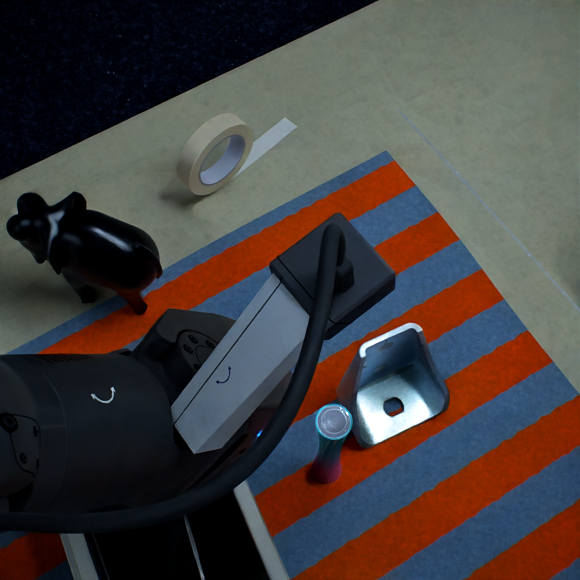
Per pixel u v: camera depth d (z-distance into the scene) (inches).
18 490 10.10
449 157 33.42
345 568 26.20
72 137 74.10
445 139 33.82
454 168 33.18
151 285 30.74
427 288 30.62
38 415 10.84
